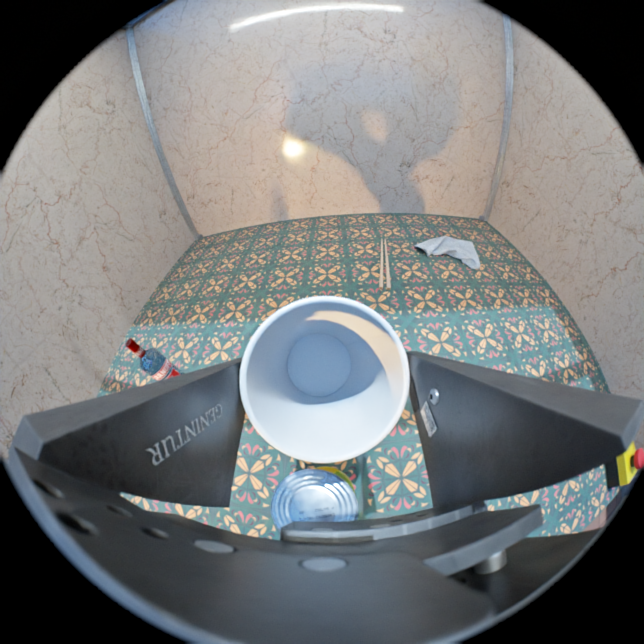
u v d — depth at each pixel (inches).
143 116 12.44
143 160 15.80
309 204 27.10
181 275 22.95
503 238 21.63
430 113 15.45
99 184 10.73
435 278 17.09
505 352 11.35
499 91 9.68
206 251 26.21
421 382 3.00
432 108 14.85
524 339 11.62
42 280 6.55
